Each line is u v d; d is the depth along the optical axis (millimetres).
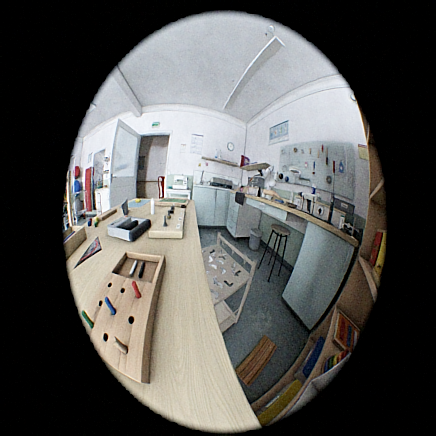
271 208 1085
